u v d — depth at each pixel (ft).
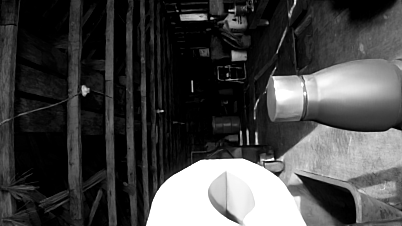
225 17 24.867
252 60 23.528
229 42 25.500
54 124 9.251
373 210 3.297
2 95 6.333
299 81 0.898
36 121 8.180
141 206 27.622
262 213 0.421
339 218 5.003
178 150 46.007
